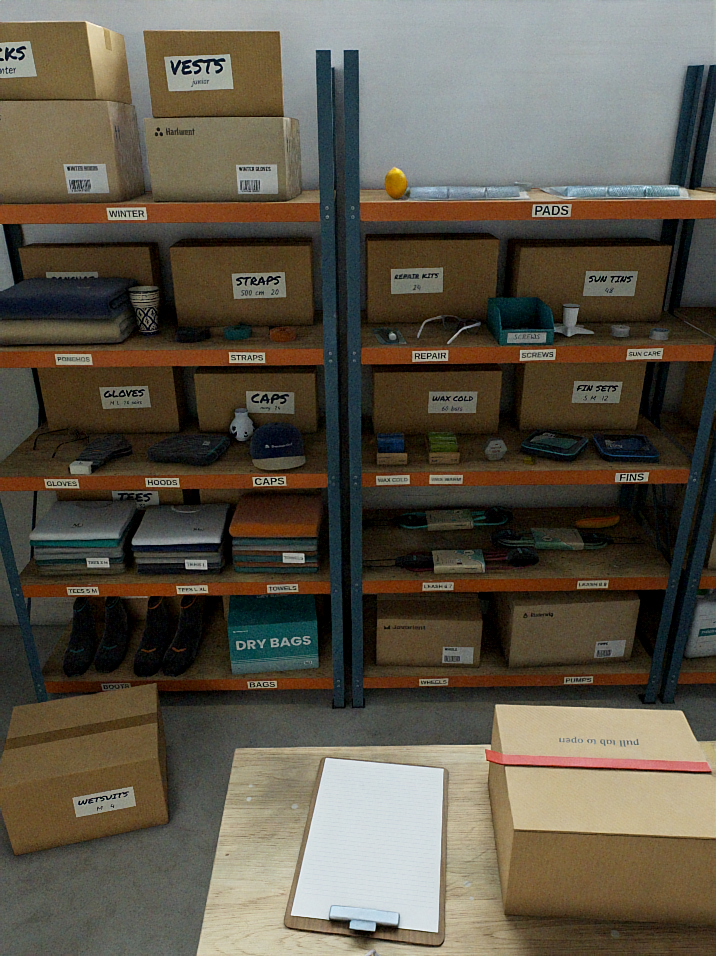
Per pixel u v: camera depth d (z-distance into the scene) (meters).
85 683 2.529
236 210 1.894
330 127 1.817
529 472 2.217
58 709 2.220
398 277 2.270
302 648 2.543
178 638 2.643
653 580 2.385
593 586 2.391
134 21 2.154
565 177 2.348
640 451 2.283
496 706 1.200
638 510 2.804
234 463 2.285
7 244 2.367
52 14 2.144
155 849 2.080
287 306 2.277
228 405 2.478
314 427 2.510
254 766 1.315
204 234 2.406
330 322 2.019
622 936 1.033
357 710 2.578
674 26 2.178
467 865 1.135
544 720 1.171
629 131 2.295
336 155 2.312
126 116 2.040
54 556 2.373
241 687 2.546
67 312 2.050
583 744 1.124
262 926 1.049
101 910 1.917
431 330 2.239
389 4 2.145
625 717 1.176
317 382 2.557
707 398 2.127
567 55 2.206
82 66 1.817
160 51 1.803
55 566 2.392
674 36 2.189
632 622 2.535
